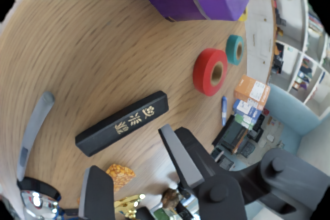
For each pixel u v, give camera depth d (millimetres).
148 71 100
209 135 306
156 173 219
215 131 328
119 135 104
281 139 1576
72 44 51
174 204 310
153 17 74
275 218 475
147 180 213
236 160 2084
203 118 220
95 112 87
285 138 1507
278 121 1764
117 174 122
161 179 258
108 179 64
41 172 64
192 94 158
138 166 165
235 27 148
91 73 71
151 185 243
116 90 90
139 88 103
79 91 71
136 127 111
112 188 61
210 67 124
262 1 345
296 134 1303
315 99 503
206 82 134
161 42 92
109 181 64
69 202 106
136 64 90
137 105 104
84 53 60
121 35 70
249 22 686
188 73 133
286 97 1235
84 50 59
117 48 73
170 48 101
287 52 696
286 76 974
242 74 271
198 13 54
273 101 1656
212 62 122
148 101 106
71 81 63
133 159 149
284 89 1006
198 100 176
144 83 104
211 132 304
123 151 130
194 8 51
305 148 819
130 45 78
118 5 54
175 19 75
